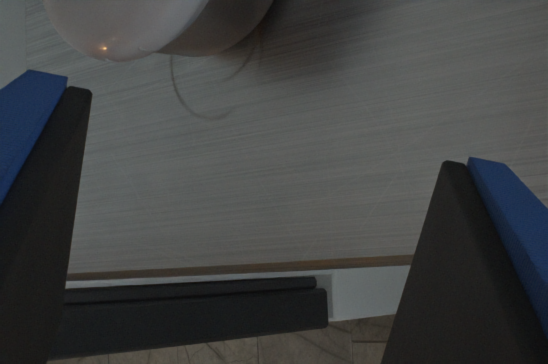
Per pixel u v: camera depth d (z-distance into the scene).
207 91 0.437
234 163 0.425
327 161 0.391
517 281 0.057
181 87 0.449
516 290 0.056
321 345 1.379
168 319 0.852
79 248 0.494
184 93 0.447
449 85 0.355
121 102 0.477
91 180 0.490
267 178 0.412
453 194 0.069
